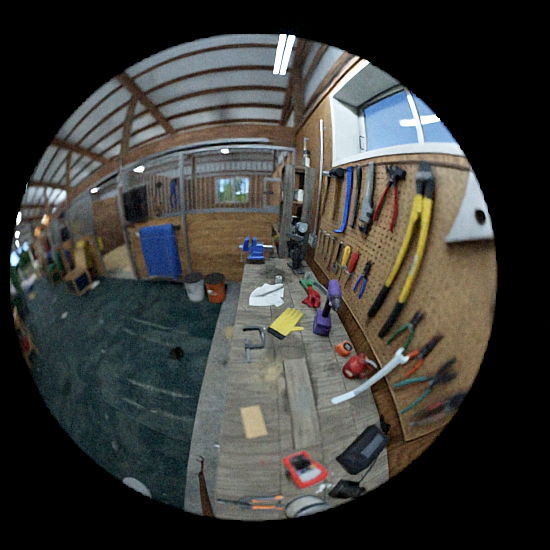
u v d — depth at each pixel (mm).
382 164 311
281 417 339
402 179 246
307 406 352
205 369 1279
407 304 292
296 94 950
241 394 417
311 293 865
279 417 339
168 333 1615
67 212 1584
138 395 842
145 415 690
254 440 267
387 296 393
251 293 945
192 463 418
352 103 362
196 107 1770
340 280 760
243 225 2148
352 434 223
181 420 766
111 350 1166
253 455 217
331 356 543
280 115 2227
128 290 2293
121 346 1270
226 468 167
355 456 124
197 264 2490
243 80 1070
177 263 2320
